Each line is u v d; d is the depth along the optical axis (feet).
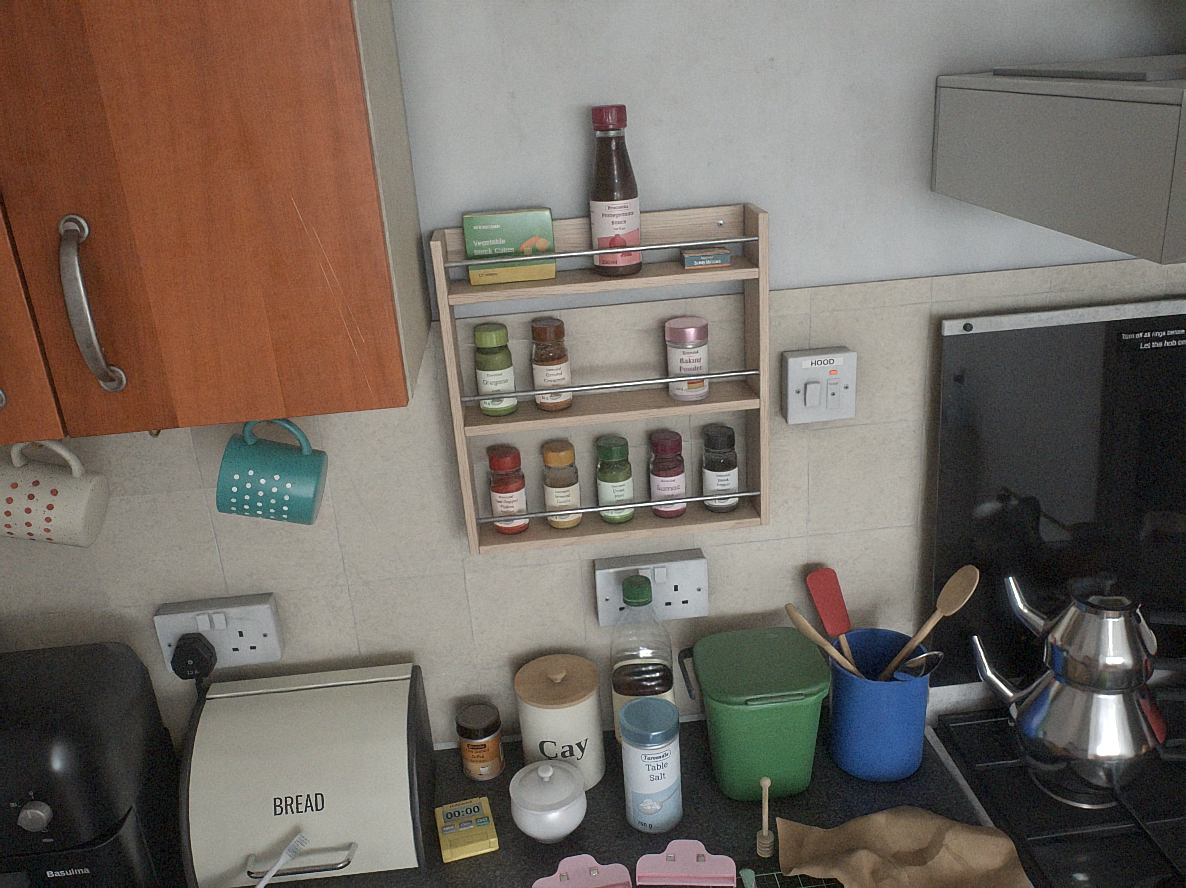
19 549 4.022
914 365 4.073
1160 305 3.910
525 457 4.070
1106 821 3.903
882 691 3.946
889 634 4.272
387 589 4.235
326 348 2.794
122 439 3.893
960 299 3.986
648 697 3.981
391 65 3.239
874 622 4.514
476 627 4.341
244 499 3.220
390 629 4.307
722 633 4.224
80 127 2.528
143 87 2.507
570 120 3.631
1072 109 2.816
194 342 2.755
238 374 2.798
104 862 3.396
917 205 3.858
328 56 2.519
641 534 3.969
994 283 3.974
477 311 3.859
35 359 2.732
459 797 4.231
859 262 3.921
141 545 4.063
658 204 3.770
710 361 3.989
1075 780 3.845
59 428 2.809
